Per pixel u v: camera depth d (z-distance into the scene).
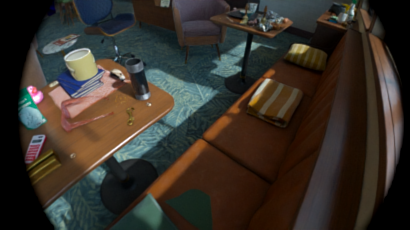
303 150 0.580
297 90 1.151
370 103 0.571
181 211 0.644
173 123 1.557
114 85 0.722
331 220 0.310
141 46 2.716
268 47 2.854
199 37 2.157
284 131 0.952
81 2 1.588
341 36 1.457
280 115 0.943
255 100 1.034
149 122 0.580
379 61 0.616
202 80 2.068
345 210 0.323
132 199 1.049
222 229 0.602
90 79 0.660
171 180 0.734
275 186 0.598
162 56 2.476
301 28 3.291
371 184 0.333
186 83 2.011
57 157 0.453
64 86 0.660
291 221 0.328
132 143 1.384
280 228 0.352
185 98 1.816
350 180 0.373
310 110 0.888
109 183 1.113
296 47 1.549
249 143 0.887
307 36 3.292
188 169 0.772
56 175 0.421
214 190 0.710
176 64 2.321
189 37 2.141
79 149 0.488
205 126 1.545
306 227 0.304
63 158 0.461
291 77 1.364
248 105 1.024
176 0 2.053
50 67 2.250
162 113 0.613
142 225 0.502
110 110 0.614
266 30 1.255
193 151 0.843
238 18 1.505
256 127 0.970
